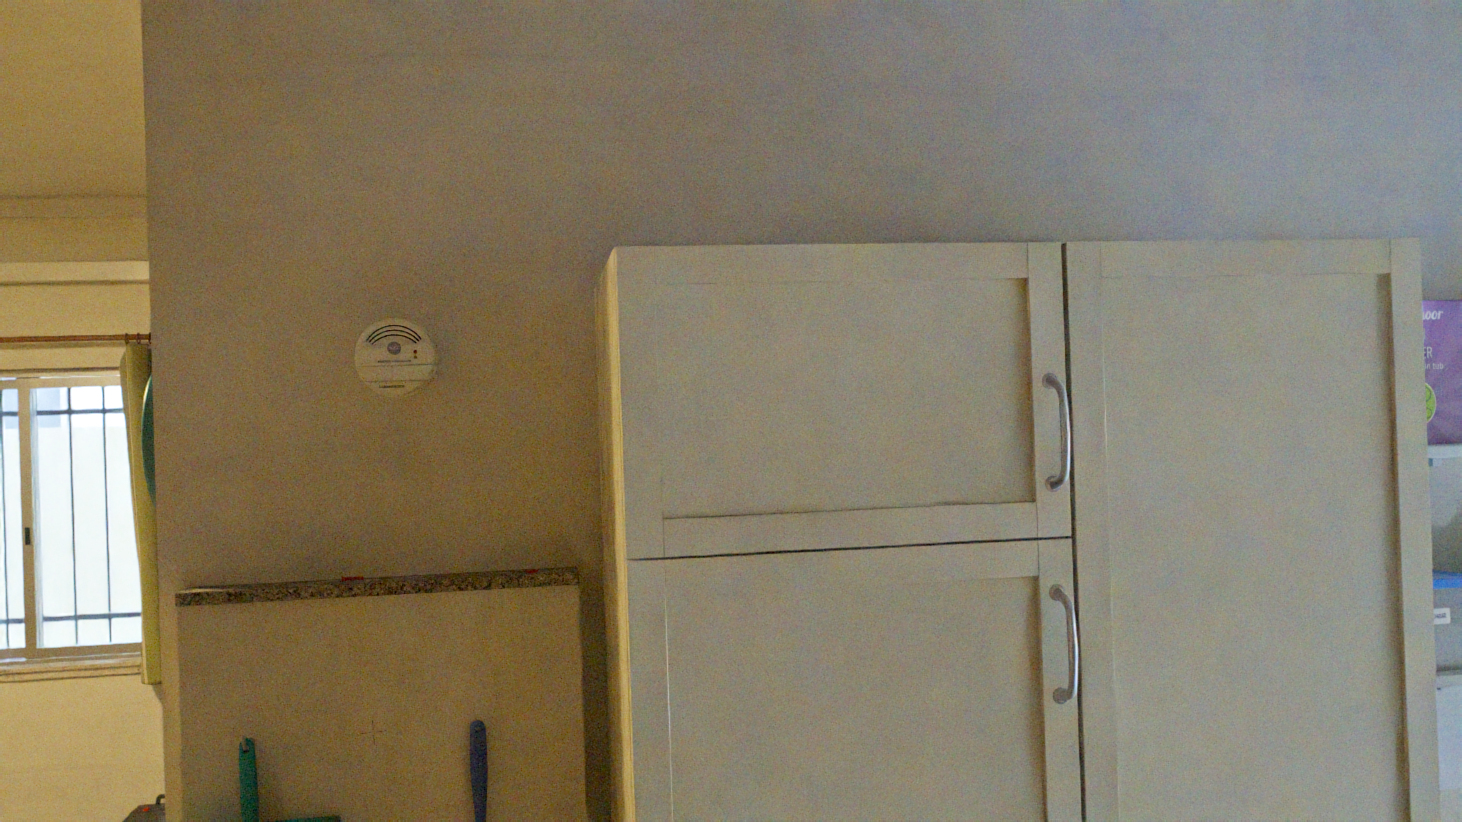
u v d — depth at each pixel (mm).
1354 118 2120
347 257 1840
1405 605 1594
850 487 1482
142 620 4349
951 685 1500
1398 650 1601
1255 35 2091
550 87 1893
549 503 1886
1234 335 1568
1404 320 1599
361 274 1843
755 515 1454
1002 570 1504
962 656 1503
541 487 1884
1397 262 1598
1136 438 1544
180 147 1803
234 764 1751
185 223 1803
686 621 1447
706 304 1455
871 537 1477
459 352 1866
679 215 1924
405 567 1849
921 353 1498
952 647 1501
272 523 1818
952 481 1503
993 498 1512
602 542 1891
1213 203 2075
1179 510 1552
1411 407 1599
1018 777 1513
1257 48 2092
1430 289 2141
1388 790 1596
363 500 1840
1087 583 1522
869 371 1487
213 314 1808
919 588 1495
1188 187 2068
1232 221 2080
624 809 1577
